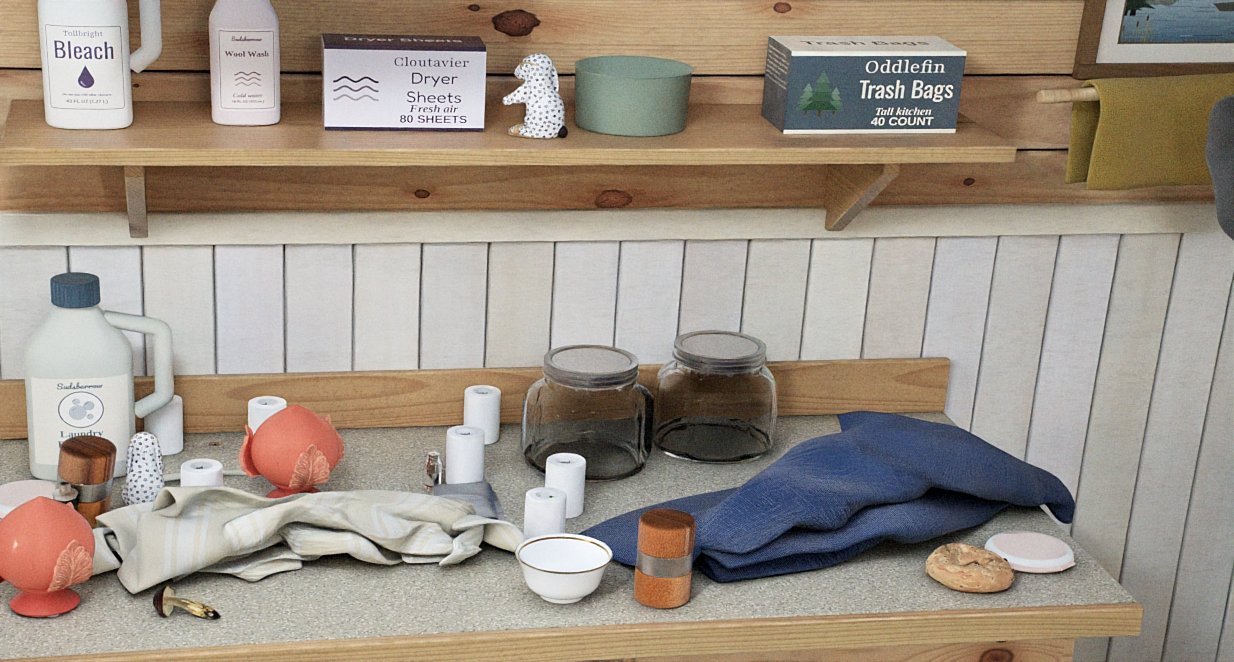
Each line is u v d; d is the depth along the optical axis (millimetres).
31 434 2412
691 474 2535
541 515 2271
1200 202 2740
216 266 2527
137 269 2509
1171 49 2643
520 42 2483
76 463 2259
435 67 2316
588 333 2658
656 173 2585
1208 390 2872
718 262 2652
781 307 2696
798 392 2732
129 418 2427
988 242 2714
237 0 2273
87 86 2248
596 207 2589
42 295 2500
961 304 2744
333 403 2611
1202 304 2814
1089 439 2869
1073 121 2488
